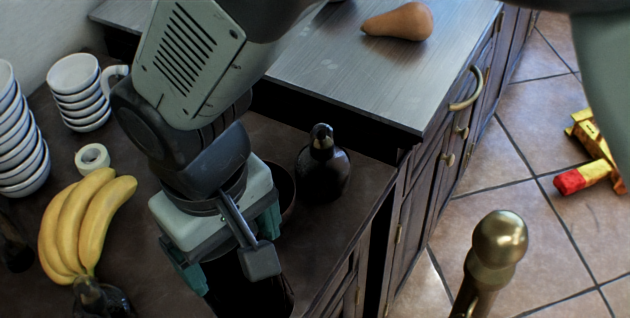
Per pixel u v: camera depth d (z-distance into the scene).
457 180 1.695
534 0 0.100
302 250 0.779
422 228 1.464
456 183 1.699
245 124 0.938
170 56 0.274
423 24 0.930
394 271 1.285
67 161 0.893
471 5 1.052
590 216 1.764
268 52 0.241
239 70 0.249
